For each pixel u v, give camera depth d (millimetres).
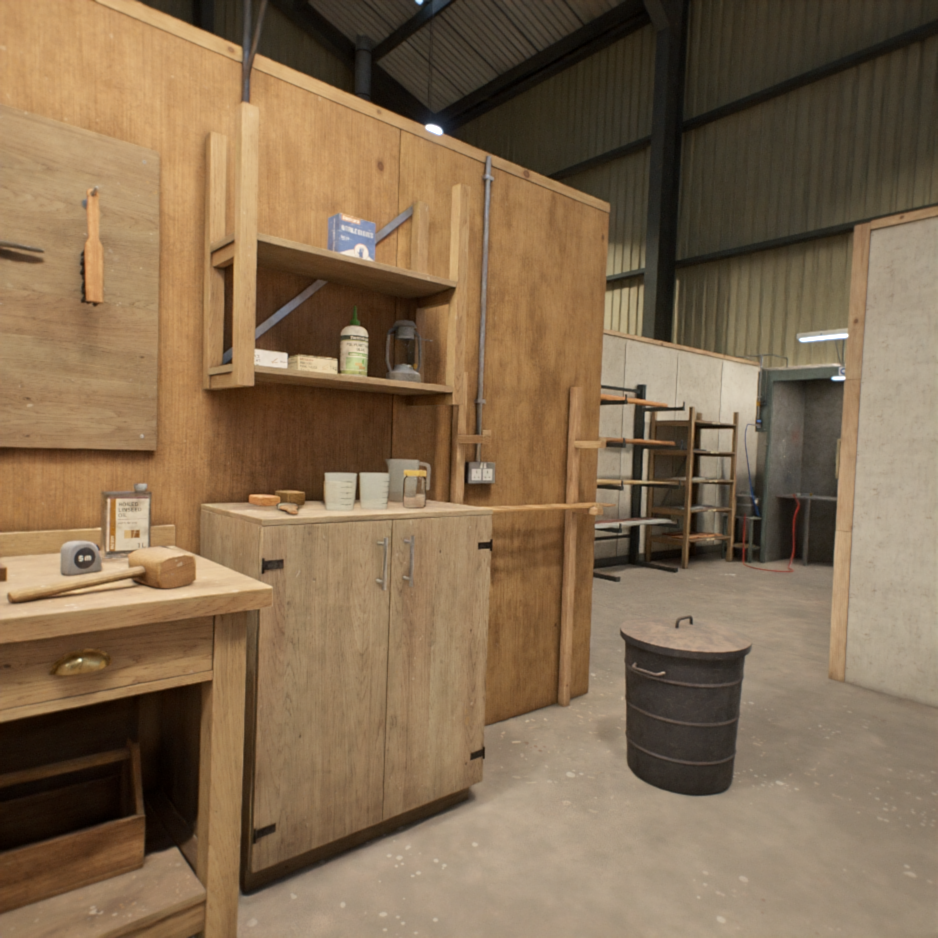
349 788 1930
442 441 2672
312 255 1988
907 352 3455
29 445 1769
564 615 3155
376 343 2452
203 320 2053
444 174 2612
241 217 1822
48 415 1792
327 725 1872
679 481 6871
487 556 2229
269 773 1769
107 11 1855
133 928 1372
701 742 2368
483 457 2818
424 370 2597
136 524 1782
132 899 1433
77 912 1393
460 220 2305
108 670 1314
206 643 1432
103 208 1851
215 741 1452
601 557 7034
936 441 3360
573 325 3138
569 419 3134
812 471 8168
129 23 1890
